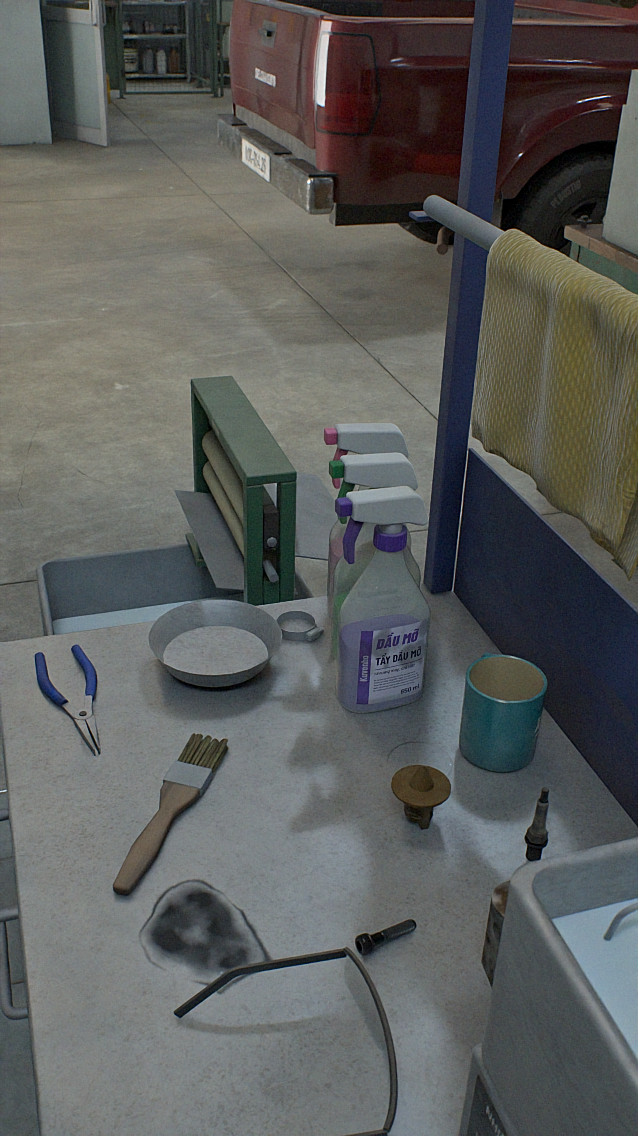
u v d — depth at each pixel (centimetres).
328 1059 79.3
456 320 118.0
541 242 479.4
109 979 84.8
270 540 147.7
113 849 96.9
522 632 119.1
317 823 100.4
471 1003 83.9
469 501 128.2
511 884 58.0
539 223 473.8
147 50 1135.4
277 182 482.6
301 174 448.8
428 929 90.0
